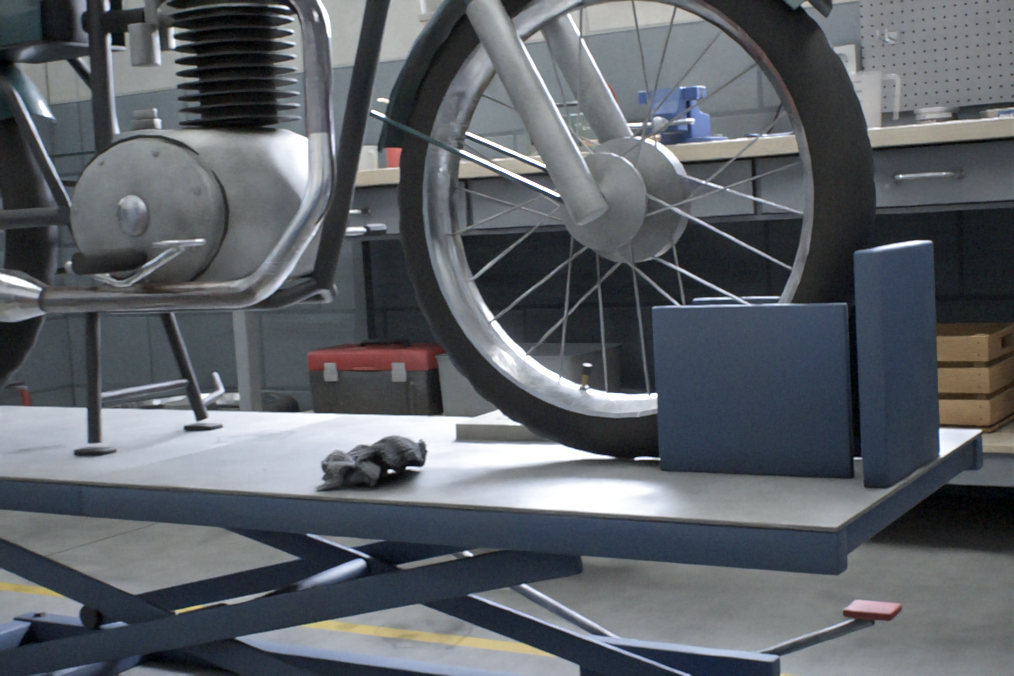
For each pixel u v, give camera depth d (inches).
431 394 154.14
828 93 65.46
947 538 127.61
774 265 151.65
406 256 78.33
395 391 155.57
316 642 107.47
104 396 87.93
